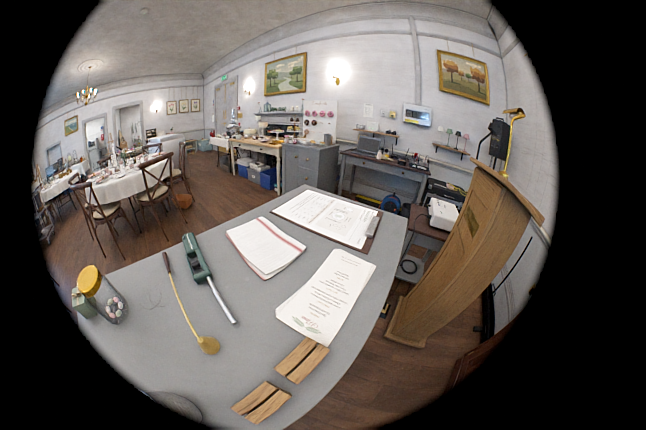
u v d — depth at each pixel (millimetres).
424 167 1428
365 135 2276
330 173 2188
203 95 5547
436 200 896
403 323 536
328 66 2298
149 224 1513
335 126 2044
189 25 1666
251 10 1688
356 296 234
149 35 1371
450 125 1418
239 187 2739
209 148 5700
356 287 253
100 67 1152
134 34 1057
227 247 351
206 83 5198
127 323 89
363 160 1880
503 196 204
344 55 2060
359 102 2198
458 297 319
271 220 469
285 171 2259
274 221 466
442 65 1180
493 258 220
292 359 118
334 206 546
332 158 2124
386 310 778
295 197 602
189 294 212
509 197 184
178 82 4508
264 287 260
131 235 1236
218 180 2997
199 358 102
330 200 586
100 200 806
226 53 3524
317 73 2466
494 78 645
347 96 2286
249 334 166
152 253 1120
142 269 222
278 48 2771
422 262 1003
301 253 346
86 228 922
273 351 143
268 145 2295
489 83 751
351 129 2418
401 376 265
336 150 2164
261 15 1890
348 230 424
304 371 100
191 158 4627
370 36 1675
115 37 740
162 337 108
